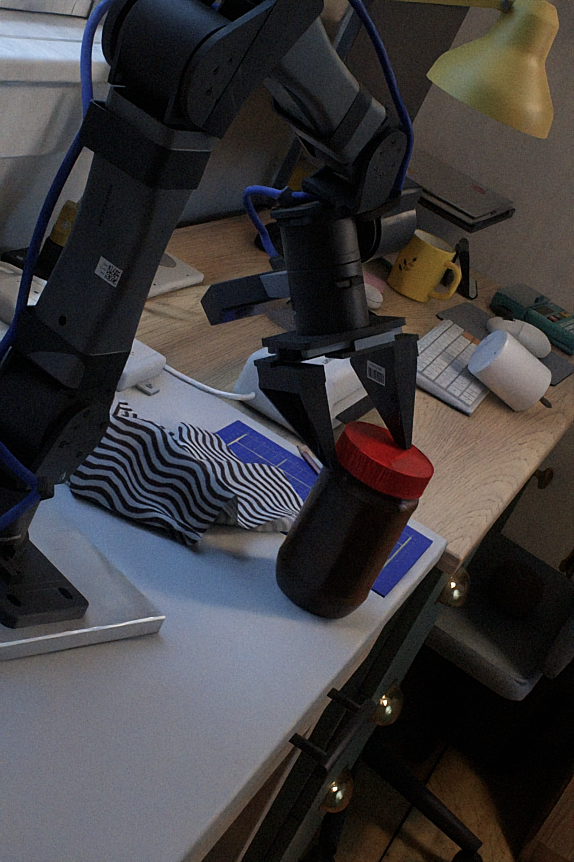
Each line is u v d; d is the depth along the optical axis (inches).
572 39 104.43
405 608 63.03
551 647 80.79
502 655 81.60
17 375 39.99
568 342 98.71
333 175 47.42
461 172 108.94
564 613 90.43
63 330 39.07
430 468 48.39
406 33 79.56
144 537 48.21
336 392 65.18
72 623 40.62
